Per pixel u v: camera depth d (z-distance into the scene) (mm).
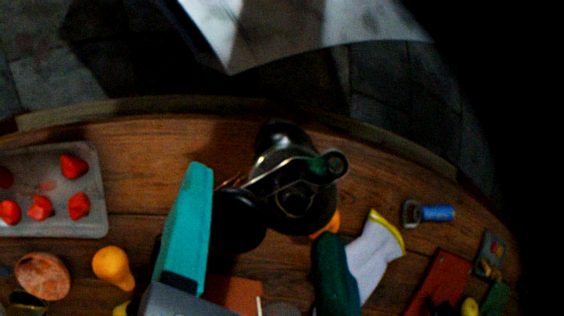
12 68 972
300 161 92
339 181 279
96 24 736
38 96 1060
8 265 706
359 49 325
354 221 306
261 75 670
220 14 183
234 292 475
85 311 745
